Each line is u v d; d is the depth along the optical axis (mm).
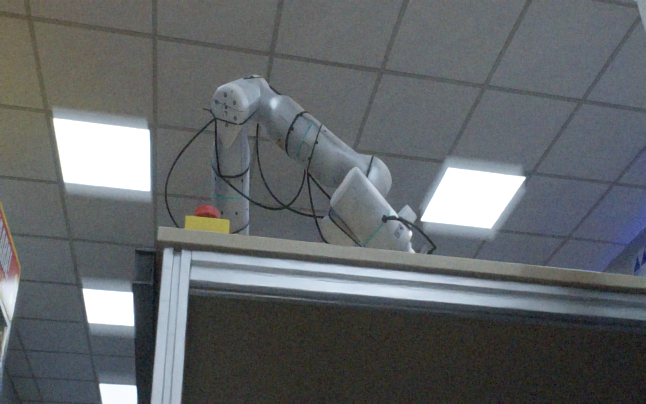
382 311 1085
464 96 3722
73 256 4892
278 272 945
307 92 3665
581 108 3823
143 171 4143
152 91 3627
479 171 4227
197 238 919
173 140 3941
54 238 4702
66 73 3509
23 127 3819
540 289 1020
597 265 5210
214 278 911
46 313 5577
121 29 3294
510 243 4926
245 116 1727
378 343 1180
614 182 4371
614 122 3924
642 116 3890
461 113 3828
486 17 3298
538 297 1023
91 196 4342
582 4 3252
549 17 3308
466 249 4974
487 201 4490
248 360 1221
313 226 4682
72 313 5590
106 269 5056
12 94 3616
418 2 3216
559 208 4593
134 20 3253
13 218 4509
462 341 1183
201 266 924
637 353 1245
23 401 7103
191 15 3239
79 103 3682
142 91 3625
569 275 1030
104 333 5898
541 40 3422
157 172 4169
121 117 3778
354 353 1210
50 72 3500
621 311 1036
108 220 4557
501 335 1168
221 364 1232
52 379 6653
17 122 3786
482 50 3464
